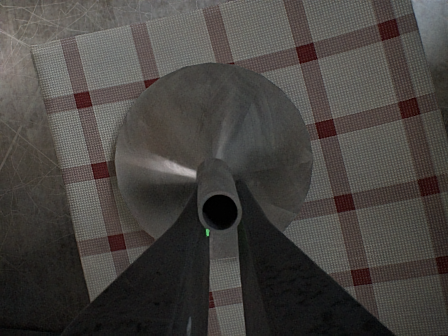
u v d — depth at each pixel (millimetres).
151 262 79
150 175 179
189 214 98
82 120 216
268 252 79
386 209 199
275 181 172
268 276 71
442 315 197
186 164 157
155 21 209
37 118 220
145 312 65
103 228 216
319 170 202
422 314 198
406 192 197
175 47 209
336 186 202
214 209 115
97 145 215
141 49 211
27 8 219
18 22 220
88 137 216
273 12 202
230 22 205
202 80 188
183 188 160
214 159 145
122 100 213
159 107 187
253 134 167
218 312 211
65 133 217
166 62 209
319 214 203
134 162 190
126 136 198
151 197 183
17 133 222
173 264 77
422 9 195
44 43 217
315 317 61
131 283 73
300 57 201
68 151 217
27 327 225
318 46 200
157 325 62
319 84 201
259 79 193
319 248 204
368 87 198
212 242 186
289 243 82
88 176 216
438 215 196
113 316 64
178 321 63
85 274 218
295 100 202
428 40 195
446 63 194
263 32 203
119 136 204
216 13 206
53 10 217
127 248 215
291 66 202
